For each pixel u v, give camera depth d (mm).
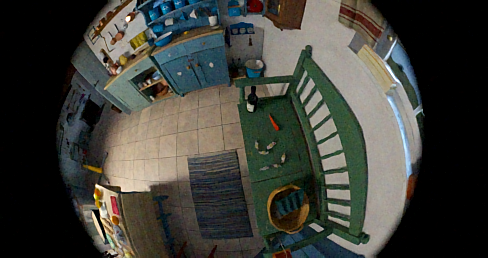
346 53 253
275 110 861
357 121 305
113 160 1204
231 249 797
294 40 589
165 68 975
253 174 704
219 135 1286
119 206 345
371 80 176
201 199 1031
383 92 135
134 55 757
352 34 167
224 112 1389
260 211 611
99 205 268
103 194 350
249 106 780
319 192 556
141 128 1393
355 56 205
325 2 164
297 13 361
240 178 1099
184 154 1223
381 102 161
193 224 922
